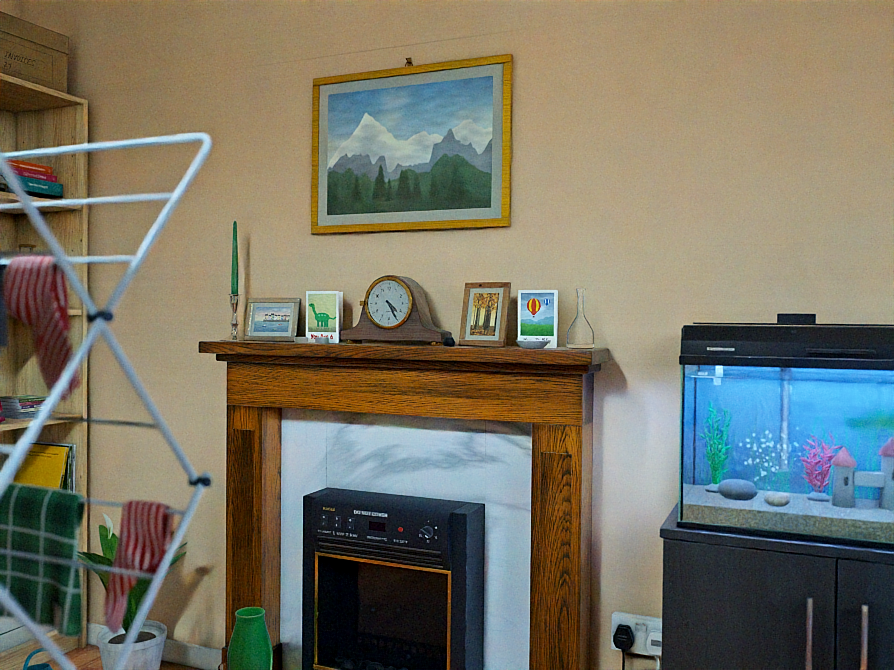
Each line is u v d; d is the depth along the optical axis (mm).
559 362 1965
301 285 2486
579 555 2033
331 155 2421
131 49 2741
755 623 1649
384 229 2345
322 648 2343
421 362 2165
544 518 2063
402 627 2324
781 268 1952
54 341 984
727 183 1998
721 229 2005
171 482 2695
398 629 2329
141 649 2407
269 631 2455
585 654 2095
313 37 2459
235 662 2182
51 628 2713
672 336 2054
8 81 2503
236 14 2570
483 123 2231
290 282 2502
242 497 2431
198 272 2641
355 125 2389
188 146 2651
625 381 2102
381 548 2195
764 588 1641
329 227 2418
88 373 2835
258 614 2264
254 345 2316
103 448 2811
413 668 2312
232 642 2204
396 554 2182
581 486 2030
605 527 2127
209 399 2629
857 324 1770
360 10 2395
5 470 796
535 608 2080
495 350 2029
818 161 1918
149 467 2732
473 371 2139
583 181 2139
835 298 1907
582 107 2138
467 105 2249
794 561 1618
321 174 2435
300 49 2478
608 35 2109
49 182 2733
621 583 2112
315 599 2301
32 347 2873
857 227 1887
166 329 2696
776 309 1958
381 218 2356
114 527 2796
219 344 2364
